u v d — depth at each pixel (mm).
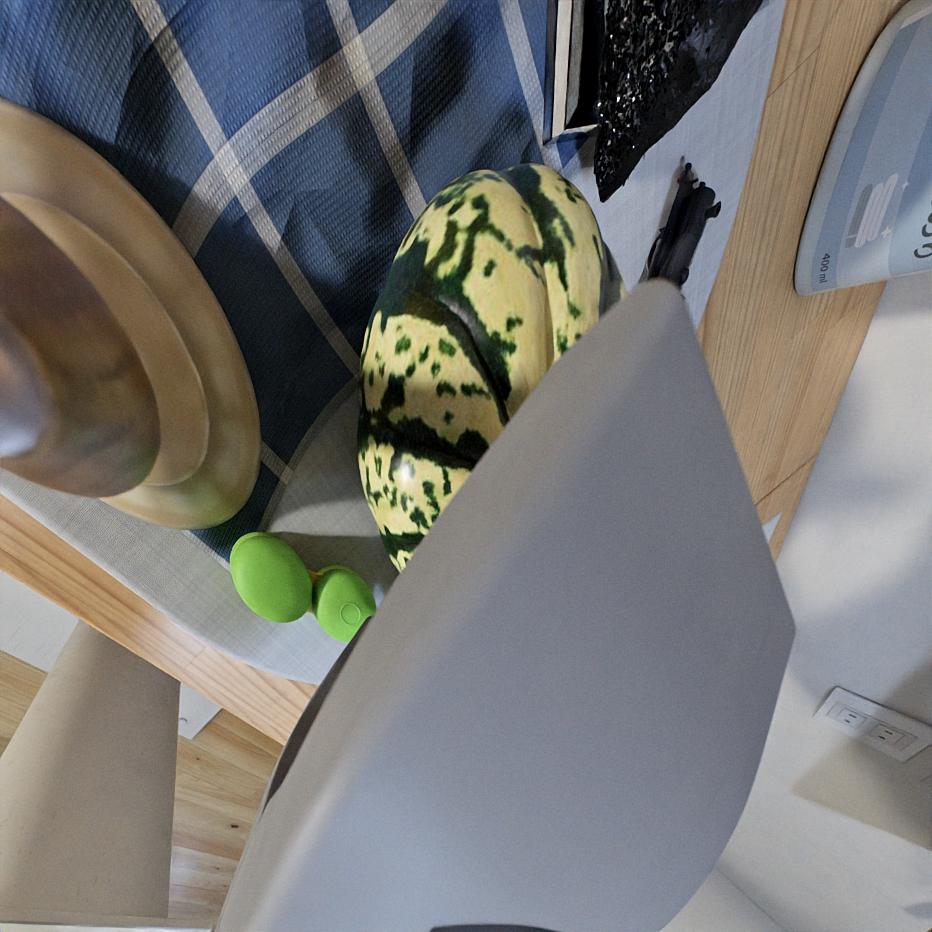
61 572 156
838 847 651
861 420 298
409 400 100
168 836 394
